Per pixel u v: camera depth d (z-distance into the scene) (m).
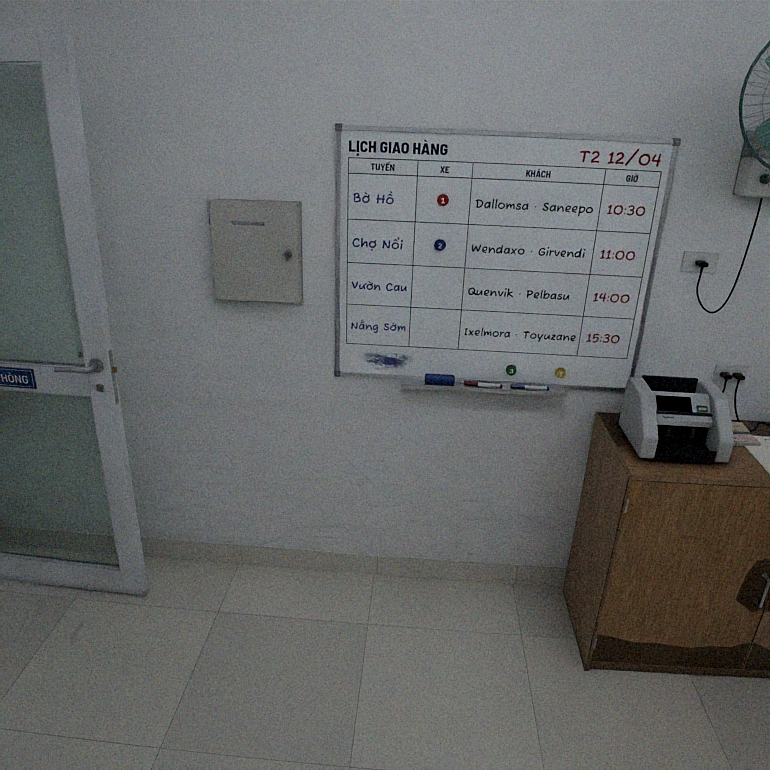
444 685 2.167
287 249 2.109
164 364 2.387
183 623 2.392
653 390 2.127
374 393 2.372
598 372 2.264
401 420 2.408
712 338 2.197
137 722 1.983
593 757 1.921
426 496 2.533
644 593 2.059
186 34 1.938
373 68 1.941
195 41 1.944
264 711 2.044
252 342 2.327
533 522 2.546
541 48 1.886
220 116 2.027
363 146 2.022
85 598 2.491
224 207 2.069
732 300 2.140
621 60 1.882
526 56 1.897
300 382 2.376
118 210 2.170
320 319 2.274
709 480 1.880
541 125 1.971
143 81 2.000
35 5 1.931
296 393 2.395
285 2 1.885
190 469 2.563
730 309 2.153
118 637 2.311
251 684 2.143
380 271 2.178
